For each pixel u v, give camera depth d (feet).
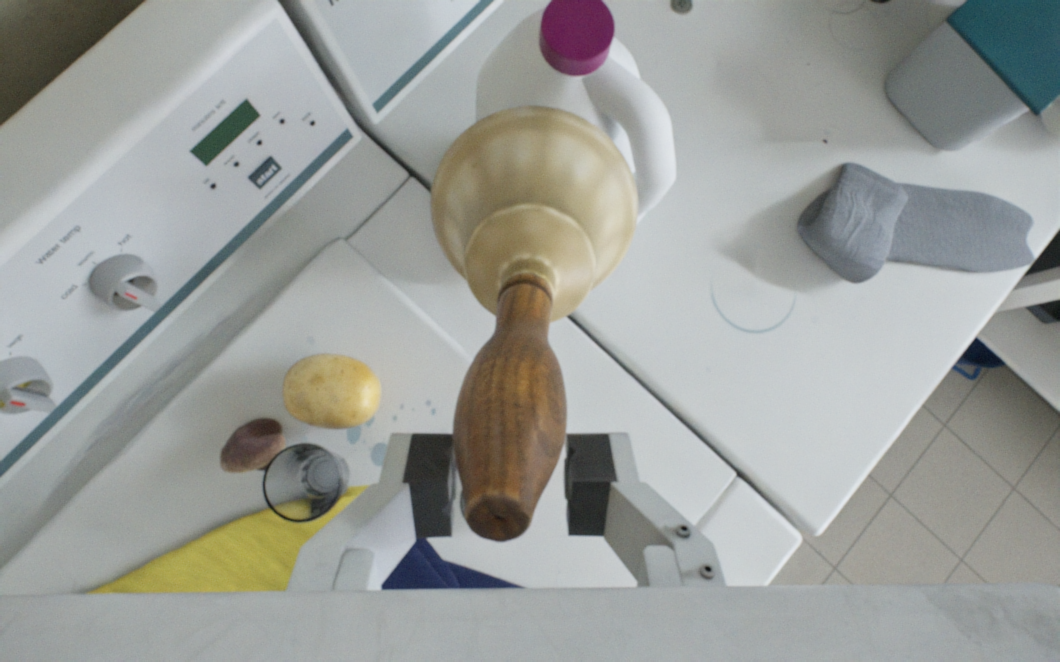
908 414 2.035
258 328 1.861
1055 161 2.183
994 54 1.786
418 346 1.886
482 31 2.098
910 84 2.049
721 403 1.997
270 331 1.862
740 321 2.034
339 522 0.394
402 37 1.874
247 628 0.307
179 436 1.809
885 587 0.338
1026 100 1.779
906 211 2.090
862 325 2.061
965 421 5.190
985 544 5.074
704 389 1.999
